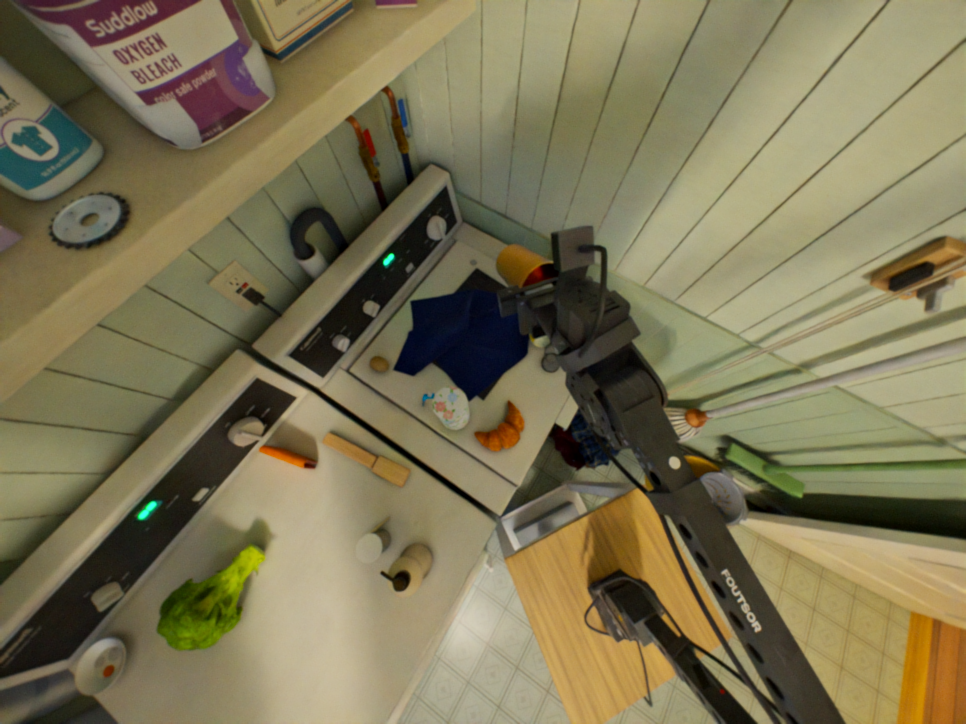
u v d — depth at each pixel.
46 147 0.317
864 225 0.527
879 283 0.556
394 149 0.885
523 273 0.479
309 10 0.424
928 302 0.499
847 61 0.407
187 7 0.298
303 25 0.427
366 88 0.452
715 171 0.581
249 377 0.708
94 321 0.329
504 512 1.600
